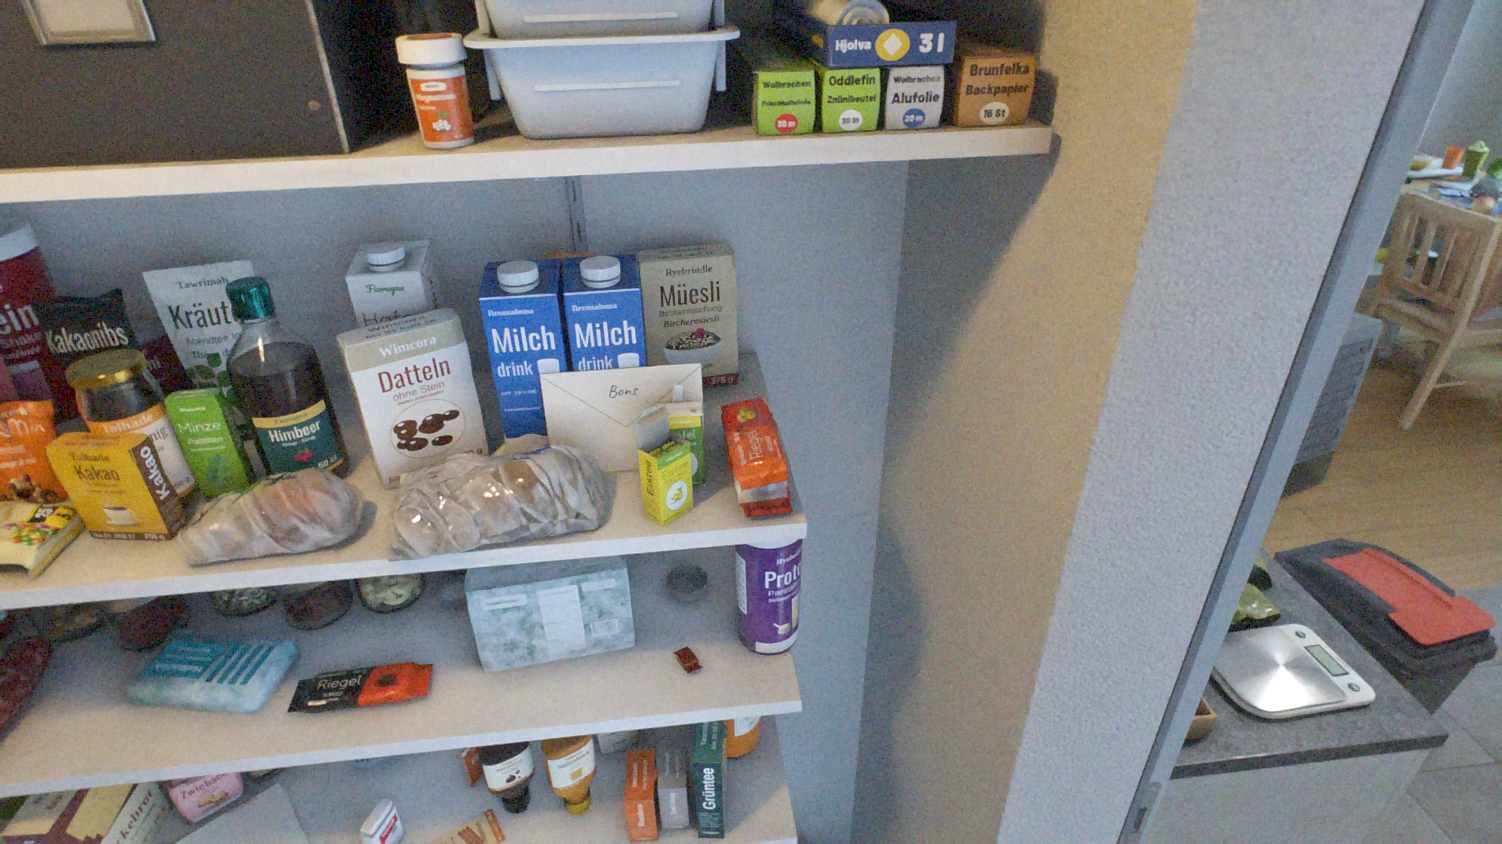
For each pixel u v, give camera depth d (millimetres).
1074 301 642
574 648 981
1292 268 574
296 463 829
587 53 584
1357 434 3559
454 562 776
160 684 926
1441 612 1973
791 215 1039
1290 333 601
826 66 613
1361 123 525
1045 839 903
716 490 849
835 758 1599
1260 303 585
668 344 990
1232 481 668
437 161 593
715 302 977
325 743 892
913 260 1032
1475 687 2401
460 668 978
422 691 938
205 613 1064
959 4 826
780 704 930
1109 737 823
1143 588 719
